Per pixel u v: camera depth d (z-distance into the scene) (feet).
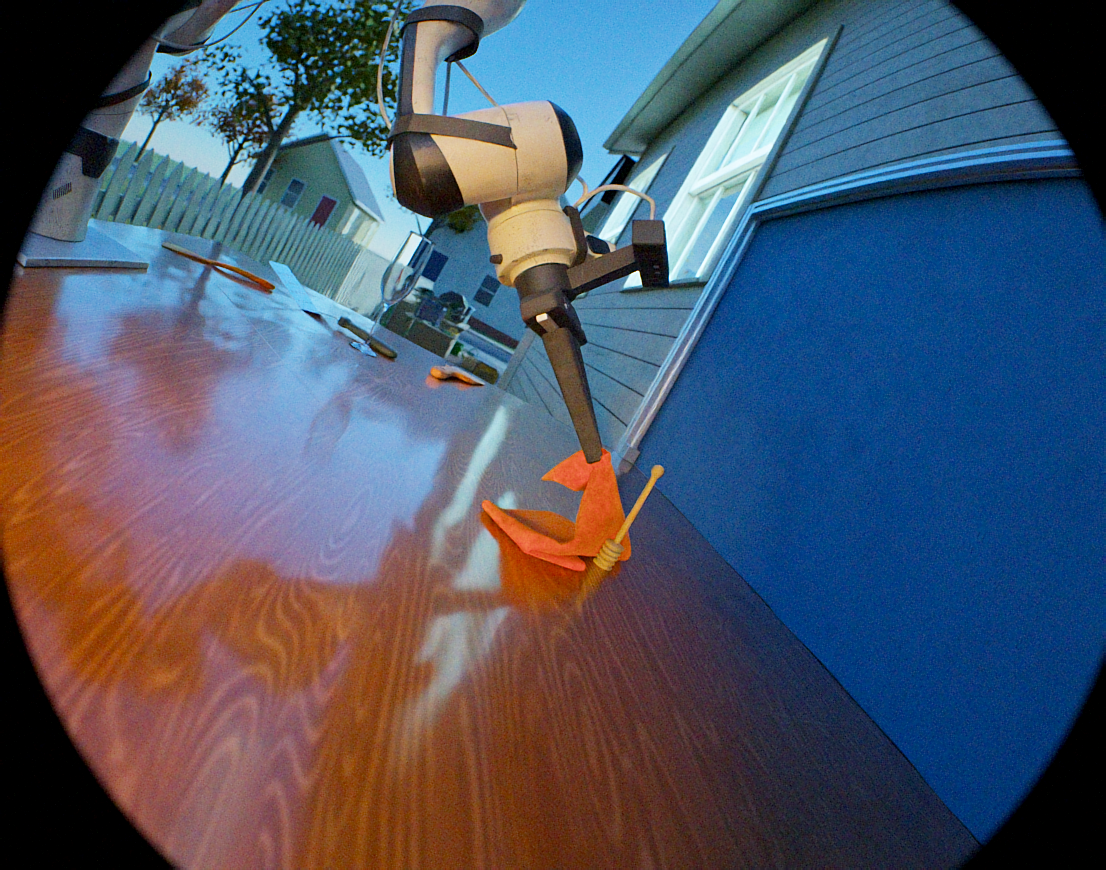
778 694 1.334
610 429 6.479
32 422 0.527
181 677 0.433
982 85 2.087
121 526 0.557
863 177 2.749
